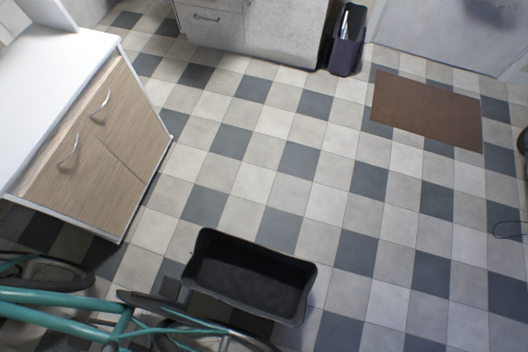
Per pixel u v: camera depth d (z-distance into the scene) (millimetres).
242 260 1294
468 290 1250
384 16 1694
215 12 1502
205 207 1397
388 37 1820
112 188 1099
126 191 1206
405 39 1790
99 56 838
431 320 1196
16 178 678
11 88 781
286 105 1659
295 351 1143
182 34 1907
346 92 1712
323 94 1700
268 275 1269
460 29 1604
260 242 1334
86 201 964
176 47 1852
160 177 1458
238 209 1397
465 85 1776
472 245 1338
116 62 910
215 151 1525
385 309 1216
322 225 1372
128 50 1842
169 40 1882
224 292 1234
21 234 1315
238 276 1264
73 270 1171
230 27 1574
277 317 1145
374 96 1702
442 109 1677
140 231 1339
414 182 1474
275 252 1132
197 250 1132
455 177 1492
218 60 1802
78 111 825
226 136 1565
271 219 1380
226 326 1142
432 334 1172
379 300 1232
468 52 1716
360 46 1621
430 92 1731
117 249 1300
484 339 1166
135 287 1232
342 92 1711
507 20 1483
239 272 1271
